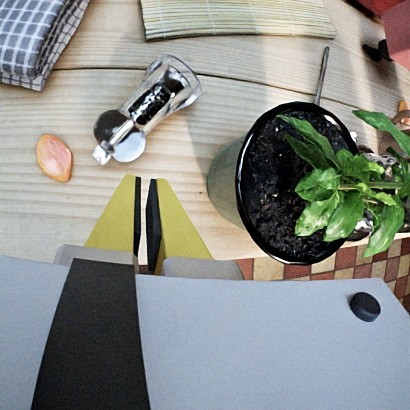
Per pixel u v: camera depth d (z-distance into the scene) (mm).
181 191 268
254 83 284
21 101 215
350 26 324
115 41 236
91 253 54
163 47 251
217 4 254
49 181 231
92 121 238
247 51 278
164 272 57
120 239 64
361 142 335
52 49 190
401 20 240
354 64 327
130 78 245
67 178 230
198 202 274
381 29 348
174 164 264
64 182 235
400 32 247
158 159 260
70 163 229
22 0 145
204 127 270
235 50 274
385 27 269
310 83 304
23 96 215
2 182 216
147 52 247
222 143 277
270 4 274
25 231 226
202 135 270
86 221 244
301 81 300
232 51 273
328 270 1320
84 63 230
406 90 370
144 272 1048
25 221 226
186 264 59
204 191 275
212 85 269
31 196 226
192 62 261
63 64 224
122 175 251
